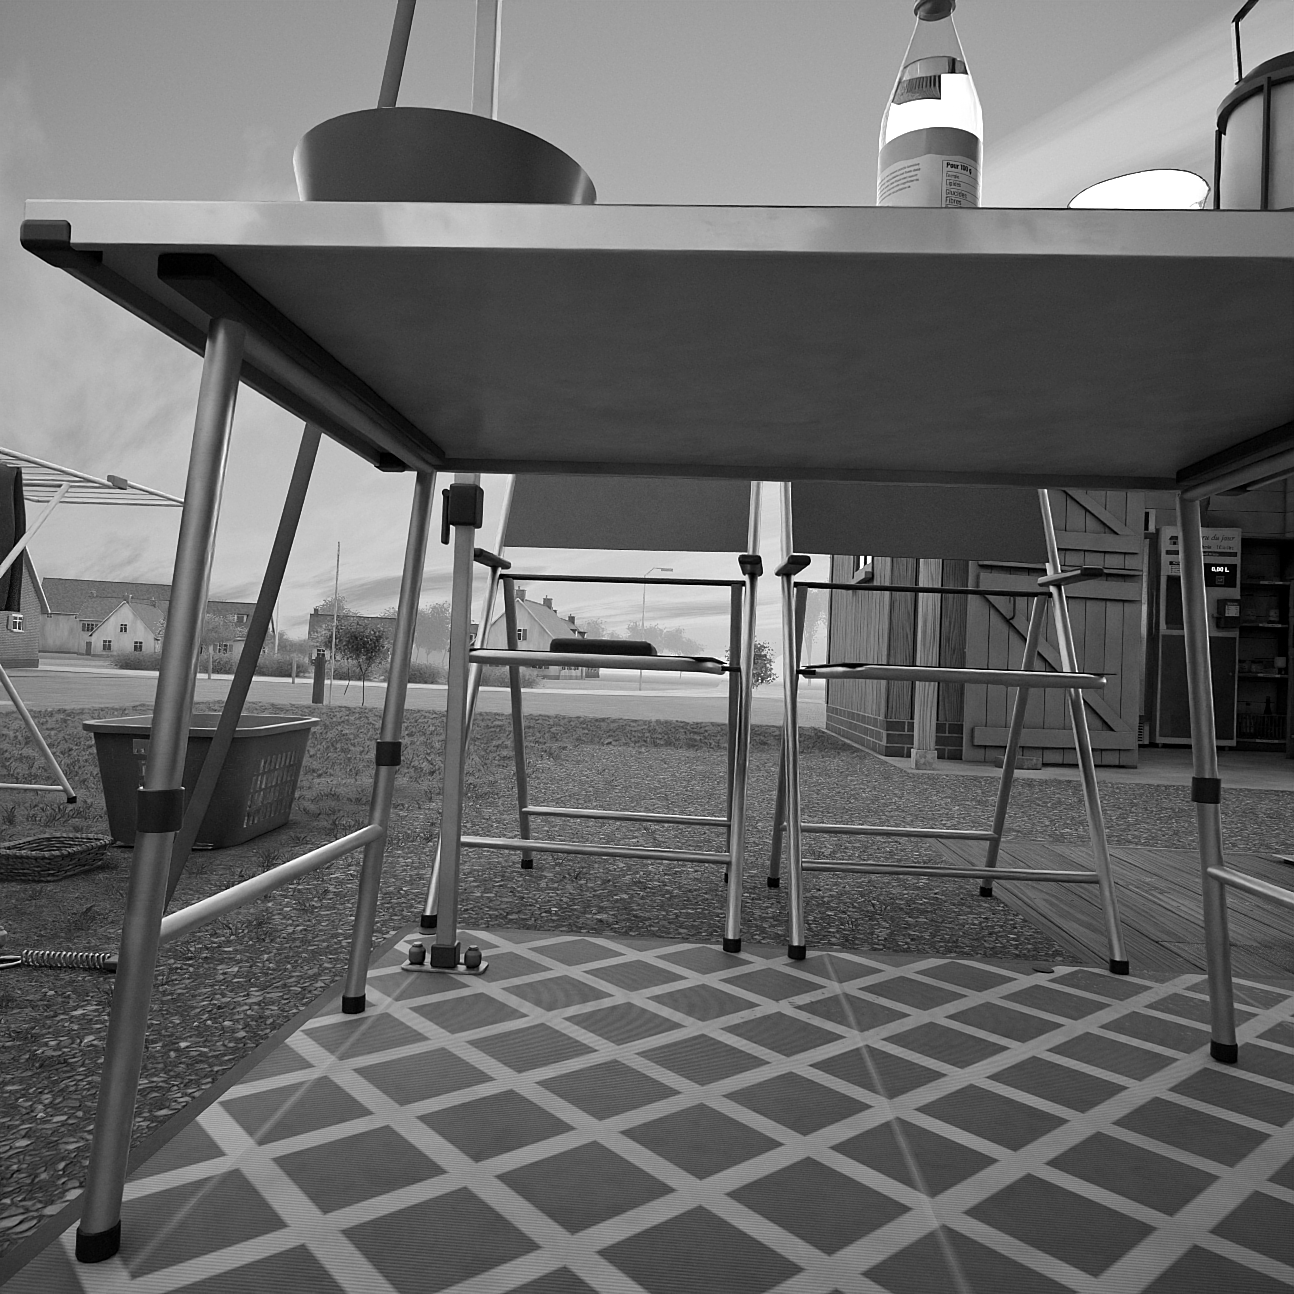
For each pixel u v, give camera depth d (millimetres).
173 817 704
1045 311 716
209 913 789
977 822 3141
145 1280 676
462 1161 856
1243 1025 1296
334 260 678
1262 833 3147
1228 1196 851
